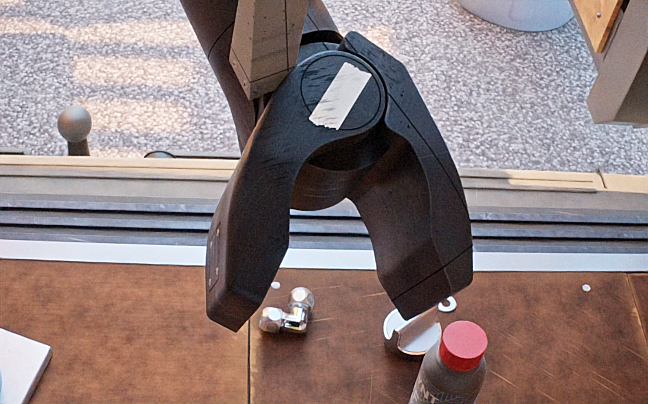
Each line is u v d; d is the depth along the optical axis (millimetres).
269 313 812
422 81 2006
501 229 963
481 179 1114
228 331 824
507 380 812
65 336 799
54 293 832
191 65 1972
